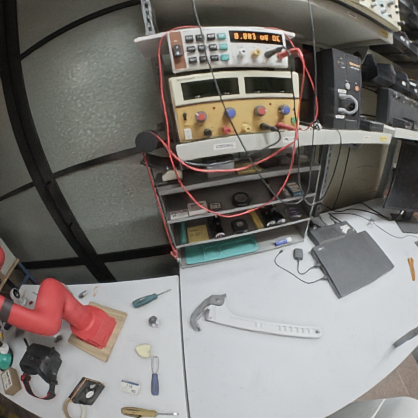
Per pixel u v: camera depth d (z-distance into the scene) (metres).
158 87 0.473
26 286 0.671
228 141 0.313
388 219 0.679
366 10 0.115
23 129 0.501
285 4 0.195
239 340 0.443
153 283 0.672
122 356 0.423
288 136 0.316
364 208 0.818
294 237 0.739
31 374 0.280
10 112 0.431
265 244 0.738
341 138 0.305
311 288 0.533
